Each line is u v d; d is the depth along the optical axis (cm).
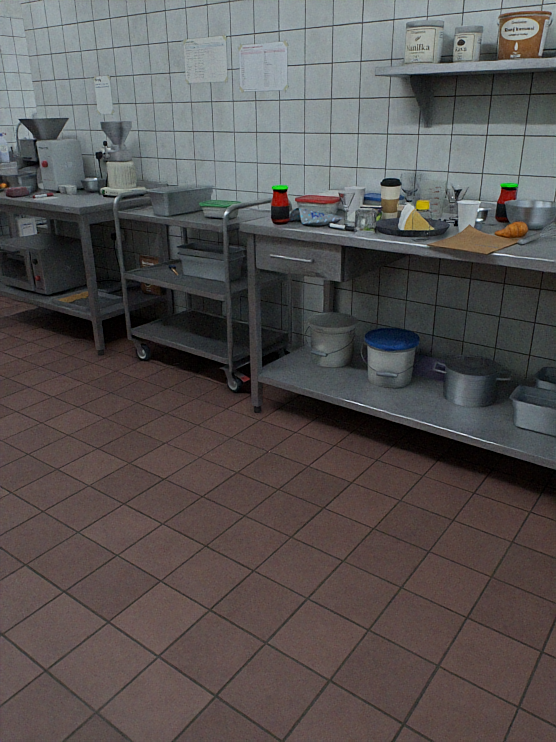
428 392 260.3
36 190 393.8
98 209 332.4
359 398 255.8
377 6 261.7
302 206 266.9
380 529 207.9
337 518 213.8
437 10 248.1
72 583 186.0
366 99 277.7
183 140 349.7
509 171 251.4
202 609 175.6
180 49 330.5
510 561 192.5
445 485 231.6
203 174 348.9
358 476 238.2
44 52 395.6
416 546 199.9
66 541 204.2
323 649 162.1
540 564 191.1
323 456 252.0
